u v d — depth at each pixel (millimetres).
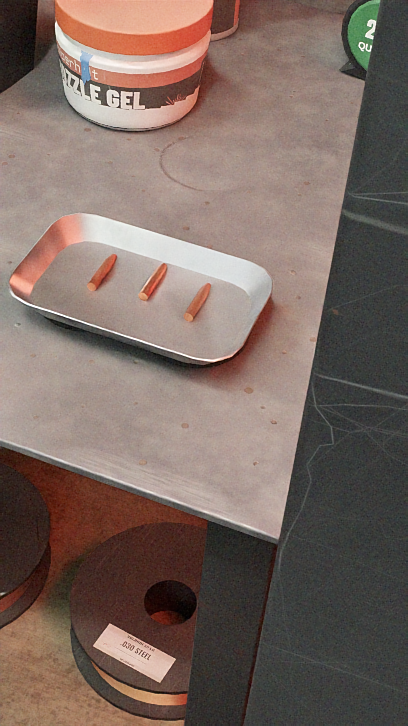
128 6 775
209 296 678
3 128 807
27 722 1116
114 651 1116
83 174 775
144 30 753
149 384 640
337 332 180
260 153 806
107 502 1314
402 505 200
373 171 159
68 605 1214
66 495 1317
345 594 222
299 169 796
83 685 1149
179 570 1189
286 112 846
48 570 1237
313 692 248
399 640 225
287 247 734
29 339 659
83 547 1268
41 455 600
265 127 830
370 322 176
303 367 658
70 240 702
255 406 634
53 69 866
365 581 217
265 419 628
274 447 614
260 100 855
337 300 176
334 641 233
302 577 224
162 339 649
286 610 233
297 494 208
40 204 748
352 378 185
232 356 654
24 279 668
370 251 168
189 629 1140
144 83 777
